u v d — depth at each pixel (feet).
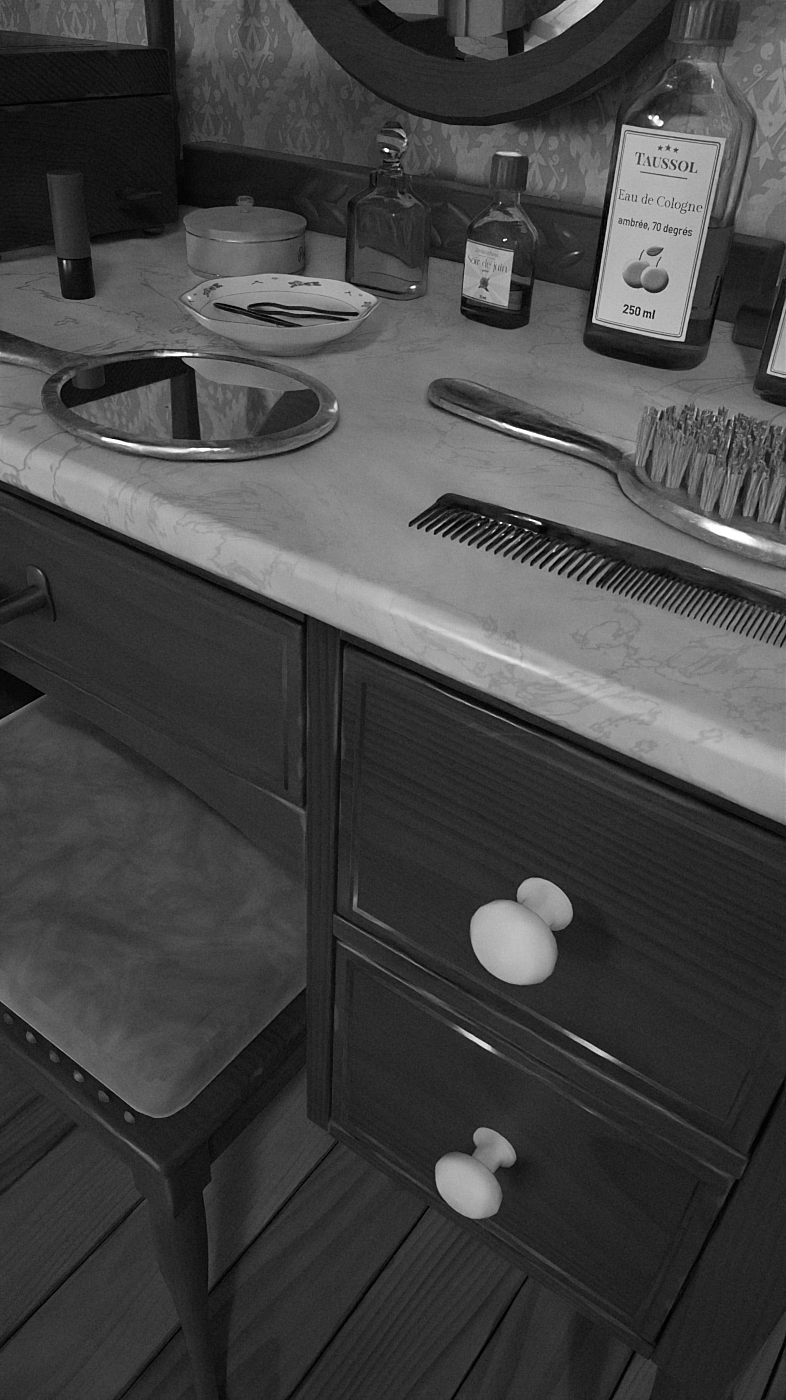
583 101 2.209
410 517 1.213
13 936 1.908
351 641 1.197
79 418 1.344
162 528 1.225
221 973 1.864
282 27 2.550
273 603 1.249
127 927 1.940
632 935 1.146
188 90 2.808
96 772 2.296
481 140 2.386
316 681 1.268
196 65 2.754
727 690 0.952
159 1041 1.741
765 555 1.146
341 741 1.295
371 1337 2.755
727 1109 1.185
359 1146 1.783
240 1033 1.826
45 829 2.142
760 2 1.929
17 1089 3.305
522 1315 2.818
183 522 1.200
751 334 1.825
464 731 1.155
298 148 2.688
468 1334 2.773
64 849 2.097
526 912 1.124
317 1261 2.913
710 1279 1.358
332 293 1.795
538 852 1.174
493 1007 1.368
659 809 1.038
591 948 1.196
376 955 1.471
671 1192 1.320
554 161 2.308
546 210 2.076
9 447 1.345
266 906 2.000
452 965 1.370
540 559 1.143
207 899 2.007
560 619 1.041
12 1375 2.630
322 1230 2.987
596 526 1.218
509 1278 2.900
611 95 2.169
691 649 1.007
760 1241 1.259
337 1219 3.016
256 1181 3.099
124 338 1.713
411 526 1.191
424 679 1.161
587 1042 1.279
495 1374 2.692
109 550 1.402
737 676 0.972
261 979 1.873
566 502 1.268
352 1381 2.664
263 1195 3.065
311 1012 1.662
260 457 1.335
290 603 1.153
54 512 1.454
